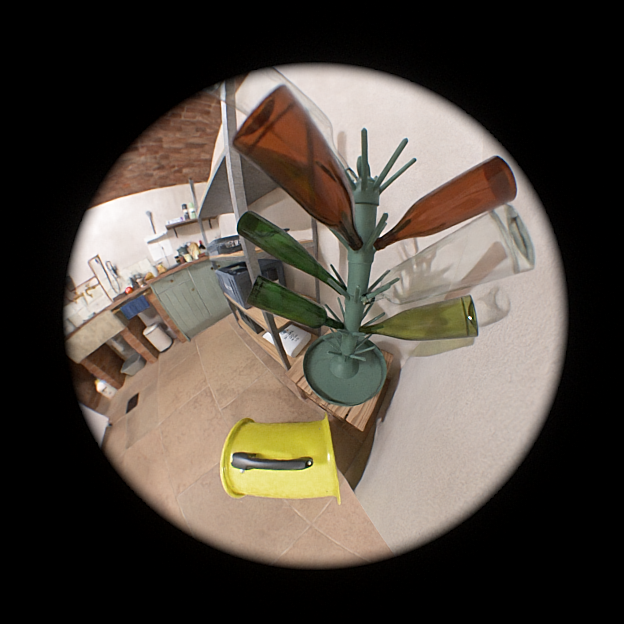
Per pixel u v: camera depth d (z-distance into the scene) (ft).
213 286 4.334
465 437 0.264
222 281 3.103
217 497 0.770
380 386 1.489
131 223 1.678
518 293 0.224
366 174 0.460
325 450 0.973
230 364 3.305
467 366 0.507
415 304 1.601
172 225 2.797
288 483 0.713
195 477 0.923
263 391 2.689
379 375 1.678
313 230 1.937
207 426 1.828
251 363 3.362
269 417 2.196
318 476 0.765
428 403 0.757
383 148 0.750
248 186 1.530
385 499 0.364
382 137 0.661
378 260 1.661
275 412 2.293
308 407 2.390
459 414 0.386
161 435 1.301
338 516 0.731
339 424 2.057
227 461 0.784
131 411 1.361
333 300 2.656
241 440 1.033
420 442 0.544
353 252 0.845
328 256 2.170
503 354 0.265
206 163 2.384
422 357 1.403
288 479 0.738
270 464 0.724
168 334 3.953
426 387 0.935
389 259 1.550
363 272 0.911
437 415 0.564
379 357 1.909
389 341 2.233
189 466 1.047
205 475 1.022
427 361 1.192
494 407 0.208
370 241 0.689
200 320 4.264
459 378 0.538
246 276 2.406
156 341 3.167
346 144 0.907
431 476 0.269
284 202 2.034
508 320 0.275
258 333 3.855
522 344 0.175
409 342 1.947
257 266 1.438
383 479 0.560
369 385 1.576
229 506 0.702
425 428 0.599
